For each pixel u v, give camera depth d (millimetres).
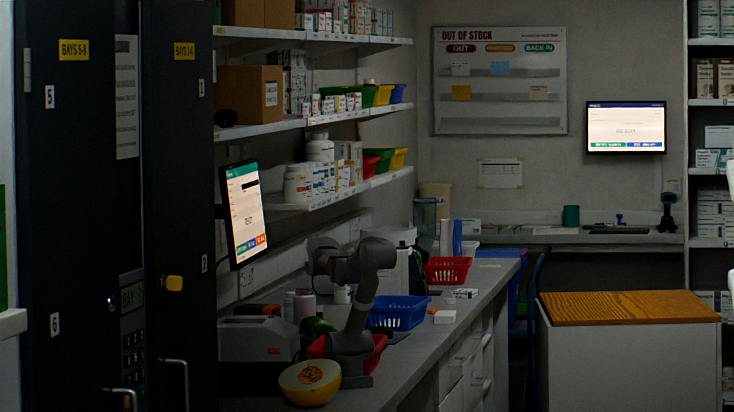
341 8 5762
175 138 2938
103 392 2554
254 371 4110
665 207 8166
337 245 4455
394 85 6663
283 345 4112
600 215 8397
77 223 2460
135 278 2751
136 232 2784
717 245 7969
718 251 8378
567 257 8407
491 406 6534
